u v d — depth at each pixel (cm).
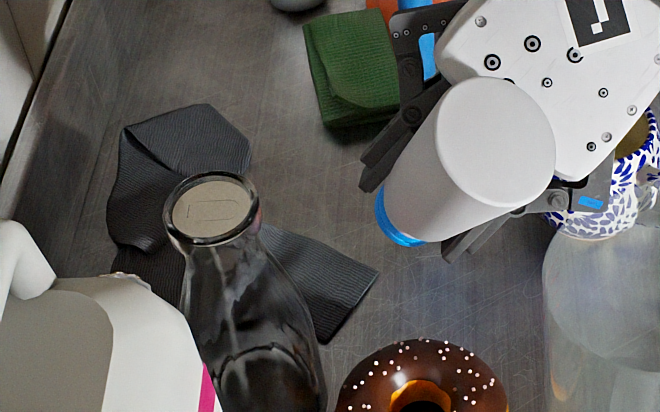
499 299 70.2
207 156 81.9
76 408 39.5
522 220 74.7
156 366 42.2
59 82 75.6
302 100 86.0
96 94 83.6
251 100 86.7
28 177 69.6
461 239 52.5
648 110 69.0
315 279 72.6
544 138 46.8
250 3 96.0
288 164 81.1
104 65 85.6
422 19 50.0
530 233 73.7
